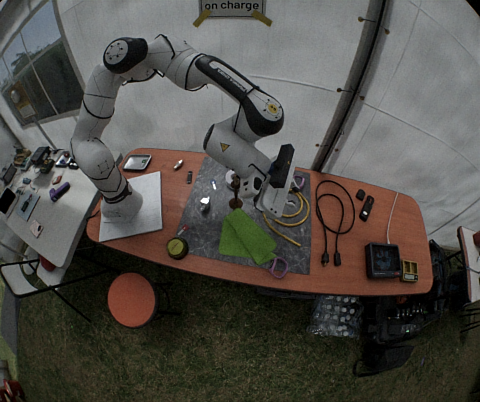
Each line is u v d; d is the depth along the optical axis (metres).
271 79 0.563
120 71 0.327
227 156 0.431
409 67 0.322
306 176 0.857
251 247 0.673
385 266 0.593
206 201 0.736
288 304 1.221
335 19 0.307
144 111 0.780
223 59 0.525
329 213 0.760
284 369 0.973
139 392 0.821
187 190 0.818
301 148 0.818
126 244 0.688
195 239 0.702
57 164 0.923
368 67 0.405
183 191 0.816
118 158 0.949
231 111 0.723
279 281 0.624
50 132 0.952
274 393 0.874
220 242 0.695
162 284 1.138
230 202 0.775
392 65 0.353
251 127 0.389
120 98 0.712
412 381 0.653
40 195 0.824
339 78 0.485
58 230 0.706
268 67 0.524
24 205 0.742
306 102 0.611
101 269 1.319
